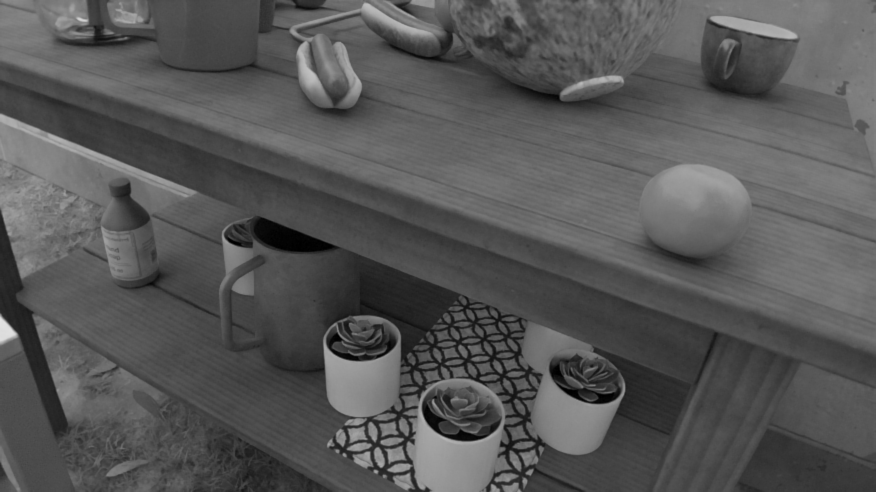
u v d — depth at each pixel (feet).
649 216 1.160
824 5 2.566
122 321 3.035
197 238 3.741
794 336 1.063
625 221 1.308
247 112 1.653
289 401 2.692
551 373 2.698
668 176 1.147
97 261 3.444
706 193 1.087
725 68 2.090
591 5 1.631
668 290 1.144
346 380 2.532
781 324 1.066
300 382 2.795
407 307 3.336
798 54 2.702
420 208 1.342
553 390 2.481
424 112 1.795
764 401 1.243
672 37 2.939
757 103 2.214
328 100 1.636
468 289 1.537
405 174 1.411
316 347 2.790
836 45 2.608
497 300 1.507
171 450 3.667
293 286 2.615
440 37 2.217
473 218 1.285
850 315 1.077
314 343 2.775
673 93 2.191
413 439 2.558
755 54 2.110
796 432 3.486
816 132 1.986
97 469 3.484
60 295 3.156
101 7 1.785
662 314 1.309
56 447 1.565
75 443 3.603
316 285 2.629
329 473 2.396
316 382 2.803
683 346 1.317
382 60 2.211
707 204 1.083
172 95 1.716
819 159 1.770
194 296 3.258
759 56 2.110
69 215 5.828
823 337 1.038
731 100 2.193
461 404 2.248
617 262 1.172
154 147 1.901
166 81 1.814
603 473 2.512
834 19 2.570
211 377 2.772
